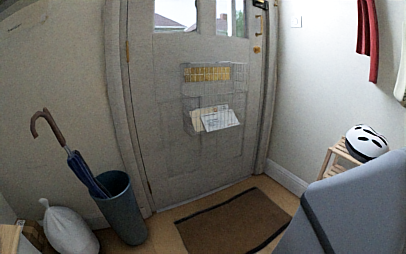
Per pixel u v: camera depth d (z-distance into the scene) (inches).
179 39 28.64
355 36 20.74
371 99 21.54
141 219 29.39
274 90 45.21
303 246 11.74
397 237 2.58
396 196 3.71
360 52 19.94
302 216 13.36
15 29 9.82
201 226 35.61
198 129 34.05
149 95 29.79
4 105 13.05
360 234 5.52
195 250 29.25
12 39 10.25
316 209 11.30
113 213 23.15
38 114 13.64
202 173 43.24
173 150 36.71
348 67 24.81
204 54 32.26
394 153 4.62
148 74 28.31
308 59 33.50
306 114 37.90
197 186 44.07
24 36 12.01
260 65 40.59
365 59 20.54
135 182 32.60
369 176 6.15
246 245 29.95
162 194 39.12
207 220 37.38
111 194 29.61
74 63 20.02
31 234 13.99
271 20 35.70
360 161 19.03
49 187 22.56
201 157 41.44
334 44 26.08
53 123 16.28
